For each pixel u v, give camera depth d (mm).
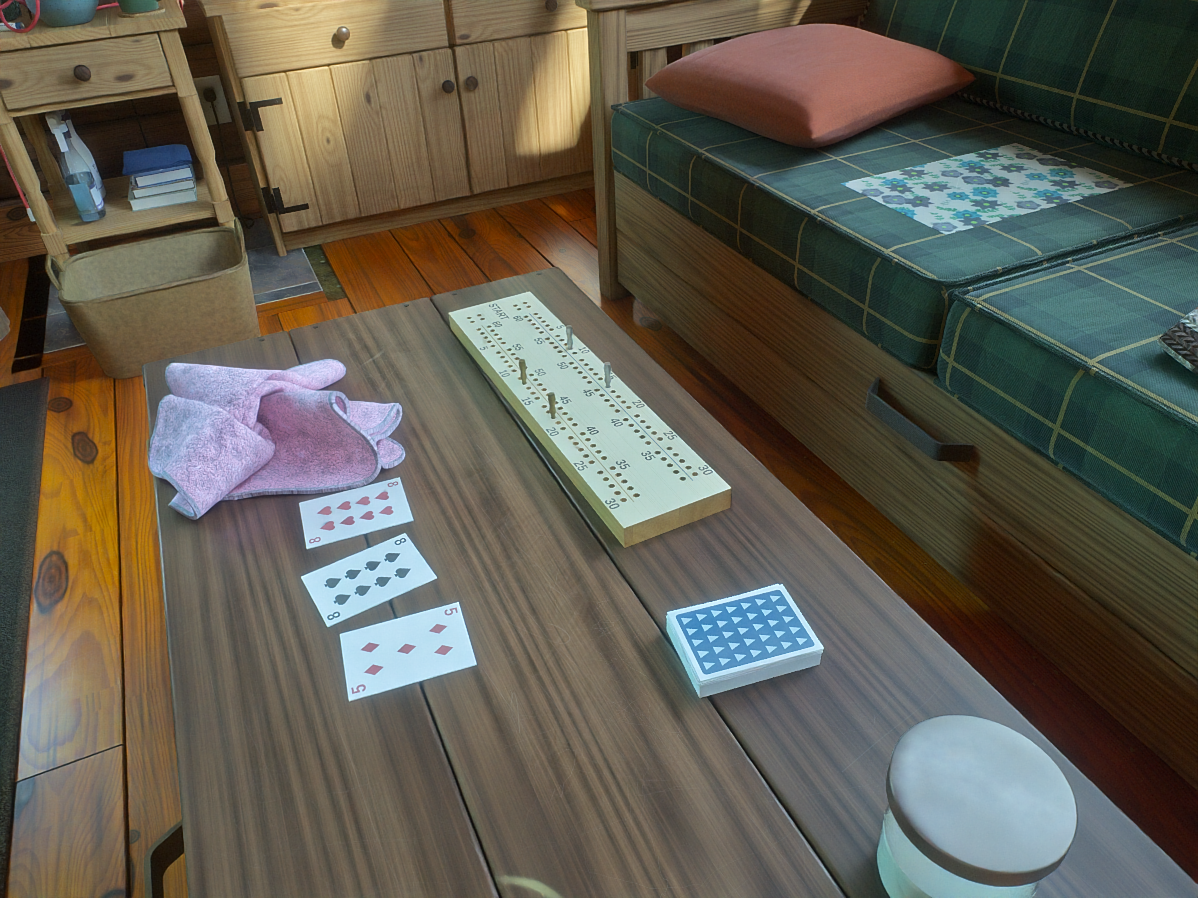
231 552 720
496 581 679
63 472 1589
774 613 616
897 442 1235
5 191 2322
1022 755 438
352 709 589
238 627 653
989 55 1542
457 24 2175
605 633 632
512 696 591
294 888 493
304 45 2059
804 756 544
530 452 811
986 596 1157
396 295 2100
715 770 540
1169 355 910
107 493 1533
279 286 2171
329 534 731
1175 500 846
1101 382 896
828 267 1238
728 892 480
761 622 610
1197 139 1274
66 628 1280
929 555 1315
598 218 1944
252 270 2255
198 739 576
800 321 1369
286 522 748
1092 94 1389
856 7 1897
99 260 1919
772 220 1331
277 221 2266
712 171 1460
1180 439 828
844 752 545
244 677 615
